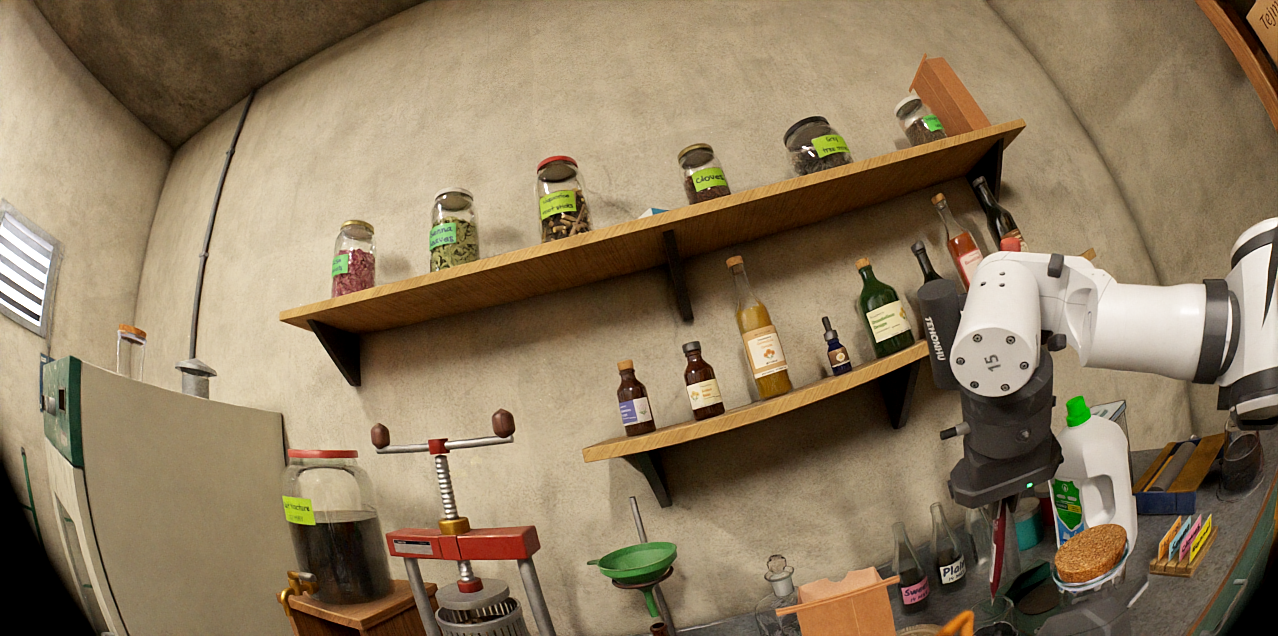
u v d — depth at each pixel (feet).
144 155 3.619
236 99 4.493
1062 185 2.863
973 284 0.936
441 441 1.712
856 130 3.260
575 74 3.756
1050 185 2.877
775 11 3.967
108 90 2.583
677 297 2.787
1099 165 2.907
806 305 2.686
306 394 2.573
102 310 2.267
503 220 3.145
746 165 3.187
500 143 3.478
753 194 2.334
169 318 2.940
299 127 3.968
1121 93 2.482
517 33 4.127
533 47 3.992
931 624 1.233
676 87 3.583
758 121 3.361
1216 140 1.397
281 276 3.084
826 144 2.572
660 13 4.055
